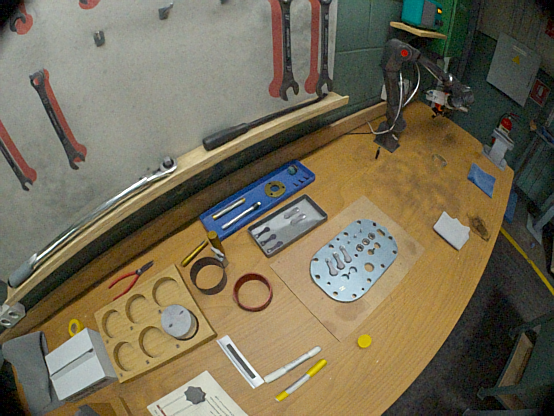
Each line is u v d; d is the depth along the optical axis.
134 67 0.339
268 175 0.776
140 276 0.584
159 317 0.486
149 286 0.534
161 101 0.429
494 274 1.383
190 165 0.510
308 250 0.633
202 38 0.388
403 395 0.977
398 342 0.469
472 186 0.771
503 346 0.996
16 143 0.225
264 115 0.643
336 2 0.490
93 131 0.356
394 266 0.592
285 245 0.628
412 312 0.512
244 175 0.733
